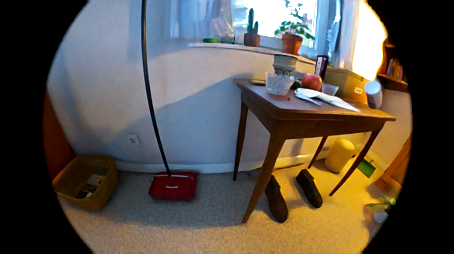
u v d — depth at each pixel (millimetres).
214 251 400
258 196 379
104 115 541
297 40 521
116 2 295
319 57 435
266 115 303
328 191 674
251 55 526
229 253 395
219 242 441
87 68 400
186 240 432
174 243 408
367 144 427
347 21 407
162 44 446
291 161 922
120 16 335
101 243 287
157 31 414
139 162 735
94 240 282
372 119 242
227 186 751
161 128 640
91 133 572
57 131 451
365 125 309
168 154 732
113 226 387
